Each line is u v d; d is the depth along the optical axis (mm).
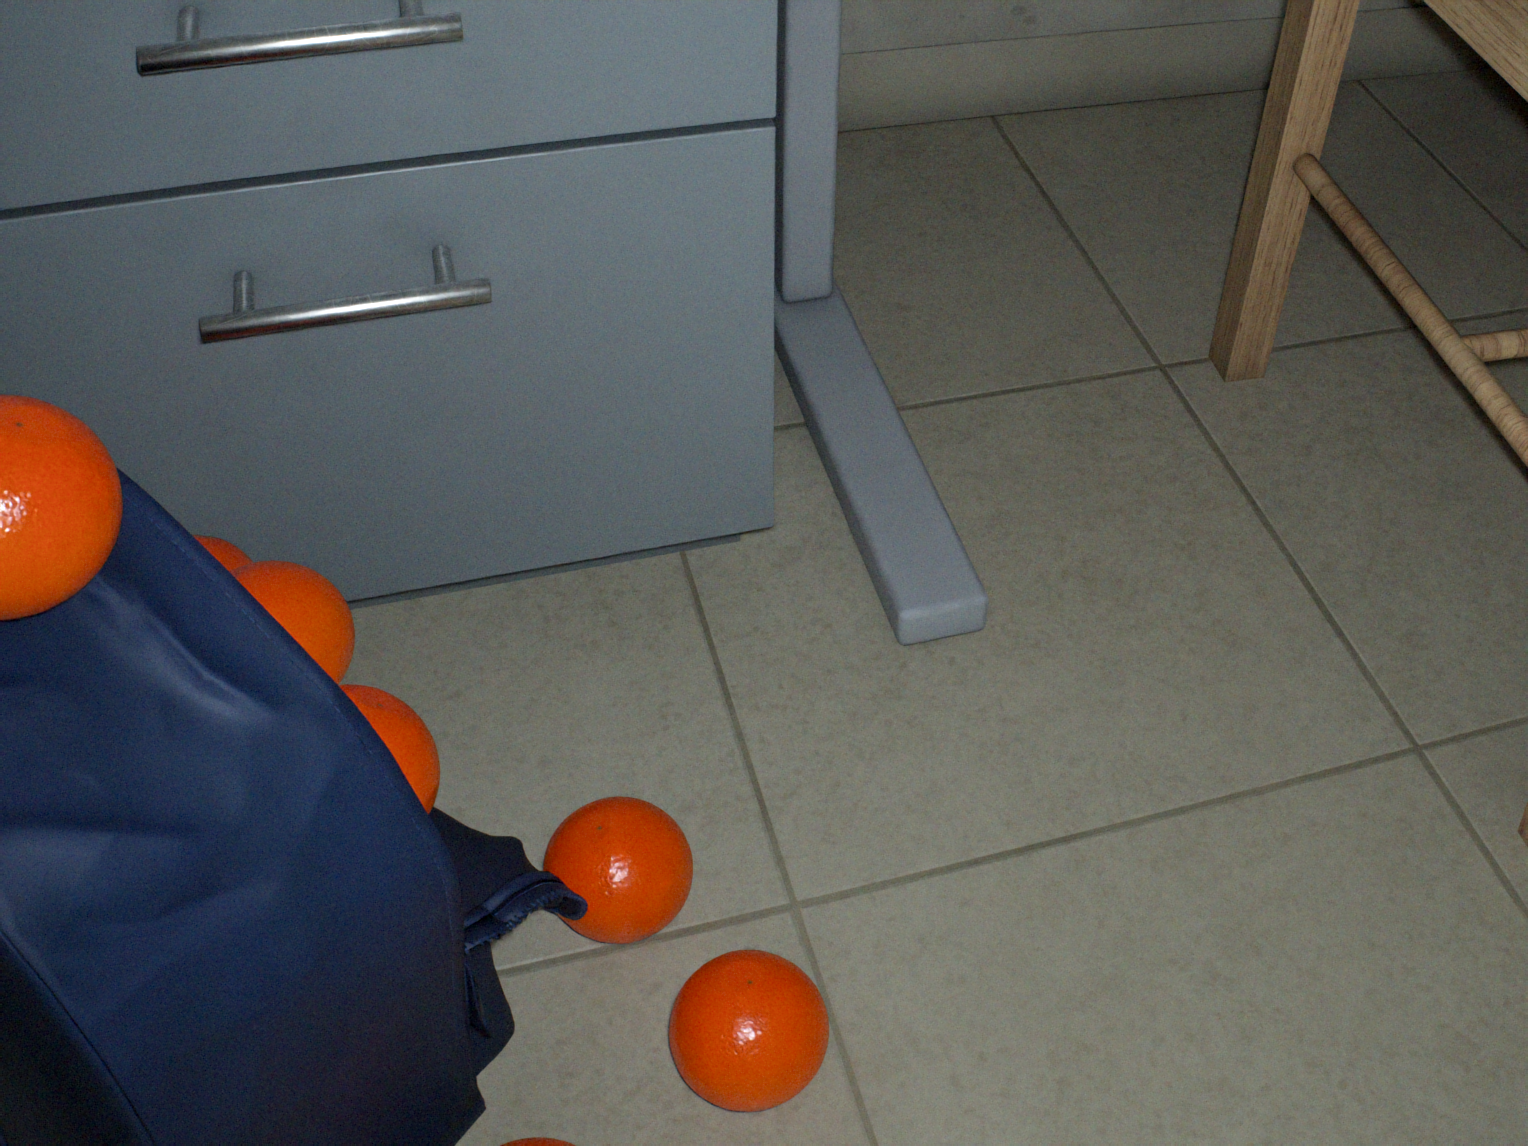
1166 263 1472
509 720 1026
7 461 530
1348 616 1164
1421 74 1796
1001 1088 873
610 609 1105
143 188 774
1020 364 1344
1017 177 1557
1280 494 1254
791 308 1306
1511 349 1072
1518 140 1706
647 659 1075
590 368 932
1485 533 1242
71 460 546
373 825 634
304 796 611
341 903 623
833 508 1198
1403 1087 892
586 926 878
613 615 1101
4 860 522
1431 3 1028
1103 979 929
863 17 1527
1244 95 1720
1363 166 1633
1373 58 1758
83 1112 588
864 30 1536
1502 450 1319
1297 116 1199
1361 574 1197
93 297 798
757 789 1006
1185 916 966
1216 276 1465
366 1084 689
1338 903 981
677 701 1051
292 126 783
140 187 773
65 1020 527
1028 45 1602
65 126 742
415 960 674
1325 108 1202
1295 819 1026
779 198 1260
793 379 1262
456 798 978
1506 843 1025
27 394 816
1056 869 983
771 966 837
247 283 813
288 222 813
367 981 647
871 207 1497
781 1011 819
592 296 903
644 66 831
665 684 1061
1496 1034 922
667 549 1145
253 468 893
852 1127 848
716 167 881
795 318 1296
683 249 905
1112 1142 855
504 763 1001
